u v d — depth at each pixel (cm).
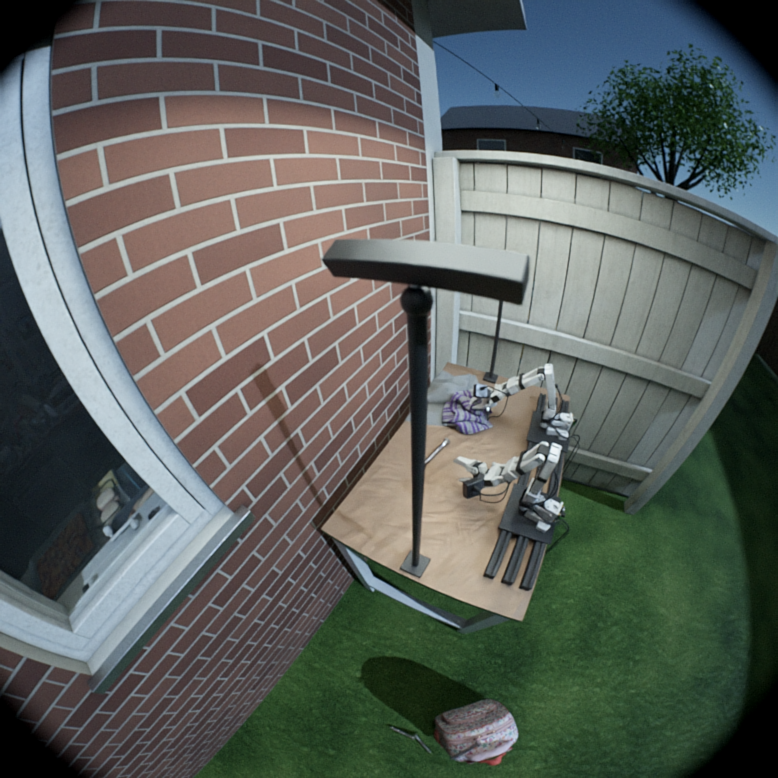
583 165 64.5
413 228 92.6
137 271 26.8
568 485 163.1
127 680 22.3
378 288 84.0
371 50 40.9
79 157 12.4
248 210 39.2
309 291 59.5
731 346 61.4
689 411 92.3
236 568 55.9
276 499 66.2
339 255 22.4
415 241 19.8
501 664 85.7
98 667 17.5
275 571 70.7
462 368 130.0
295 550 78.3
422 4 41.8
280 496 67.4
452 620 94.3
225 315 42.9
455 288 19.3
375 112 54.3
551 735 47.0
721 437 153.4
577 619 93.9
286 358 59.2
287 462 67.4
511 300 17.4
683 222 56.8
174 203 27.6
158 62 12.4
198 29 12.4
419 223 95.5
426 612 98.8
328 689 82.1
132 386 32.8
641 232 69.0
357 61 40.1
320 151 46.5
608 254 85.1
